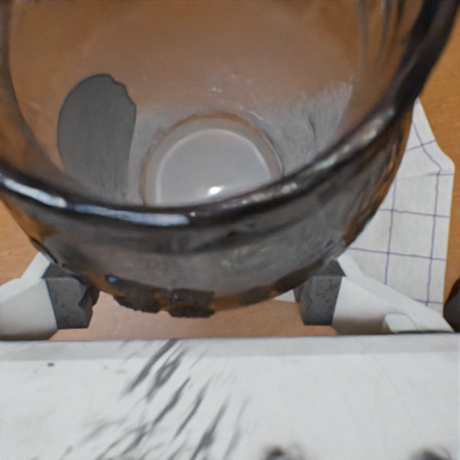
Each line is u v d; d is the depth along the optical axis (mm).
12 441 51
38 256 106
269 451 51
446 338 71
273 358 65
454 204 423
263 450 51
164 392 58
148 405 56
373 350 67
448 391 60
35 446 50
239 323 401
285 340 70
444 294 412
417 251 415
